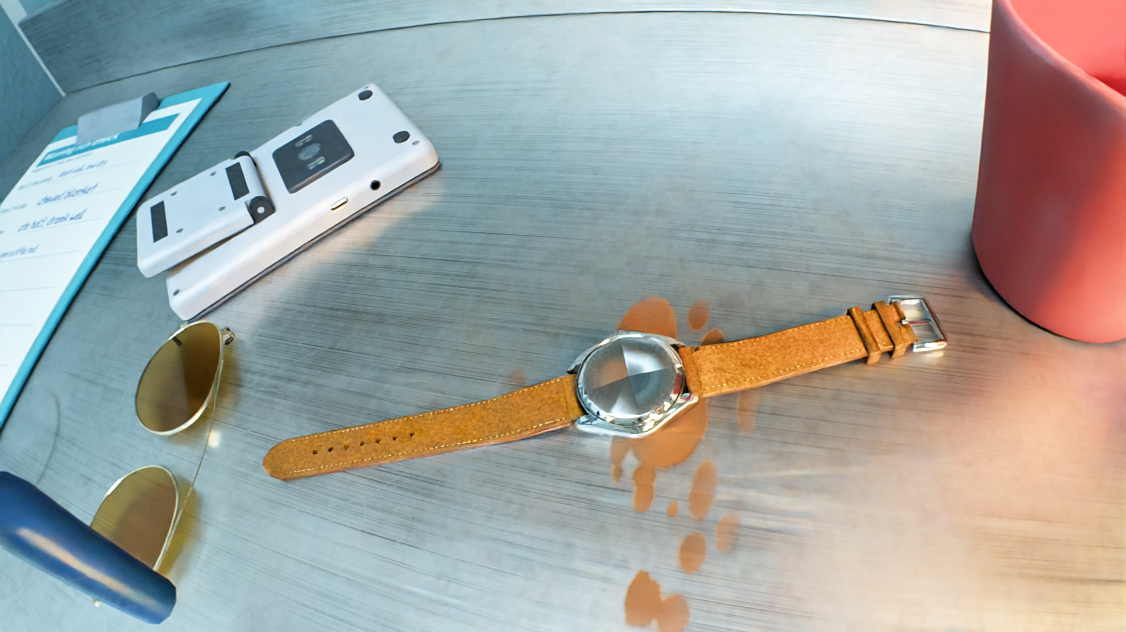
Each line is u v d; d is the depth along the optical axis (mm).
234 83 404
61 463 222
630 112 284
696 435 183
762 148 254
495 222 255
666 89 291
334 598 171
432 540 178
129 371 246
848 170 238
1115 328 160
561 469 185
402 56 365
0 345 276
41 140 466
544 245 242
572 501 179
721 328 205
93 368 253
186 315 251
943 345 181
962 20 285
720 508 169
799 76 282
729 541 163
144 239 249
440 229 258
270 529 188
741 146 257
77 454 223
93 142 404
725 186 244
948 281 199
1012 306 185
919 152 238
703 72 295
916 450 167
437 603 166
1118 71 167
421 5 374
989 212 177
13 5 445
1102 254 137
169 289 250
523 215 254
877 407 178
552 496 181
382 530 183
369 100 307
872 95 265
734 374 188
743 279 215
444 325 227
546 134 285
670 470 179
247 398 223
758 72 288
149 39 444
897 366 184
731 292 213
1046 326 176
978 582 141
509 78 322
